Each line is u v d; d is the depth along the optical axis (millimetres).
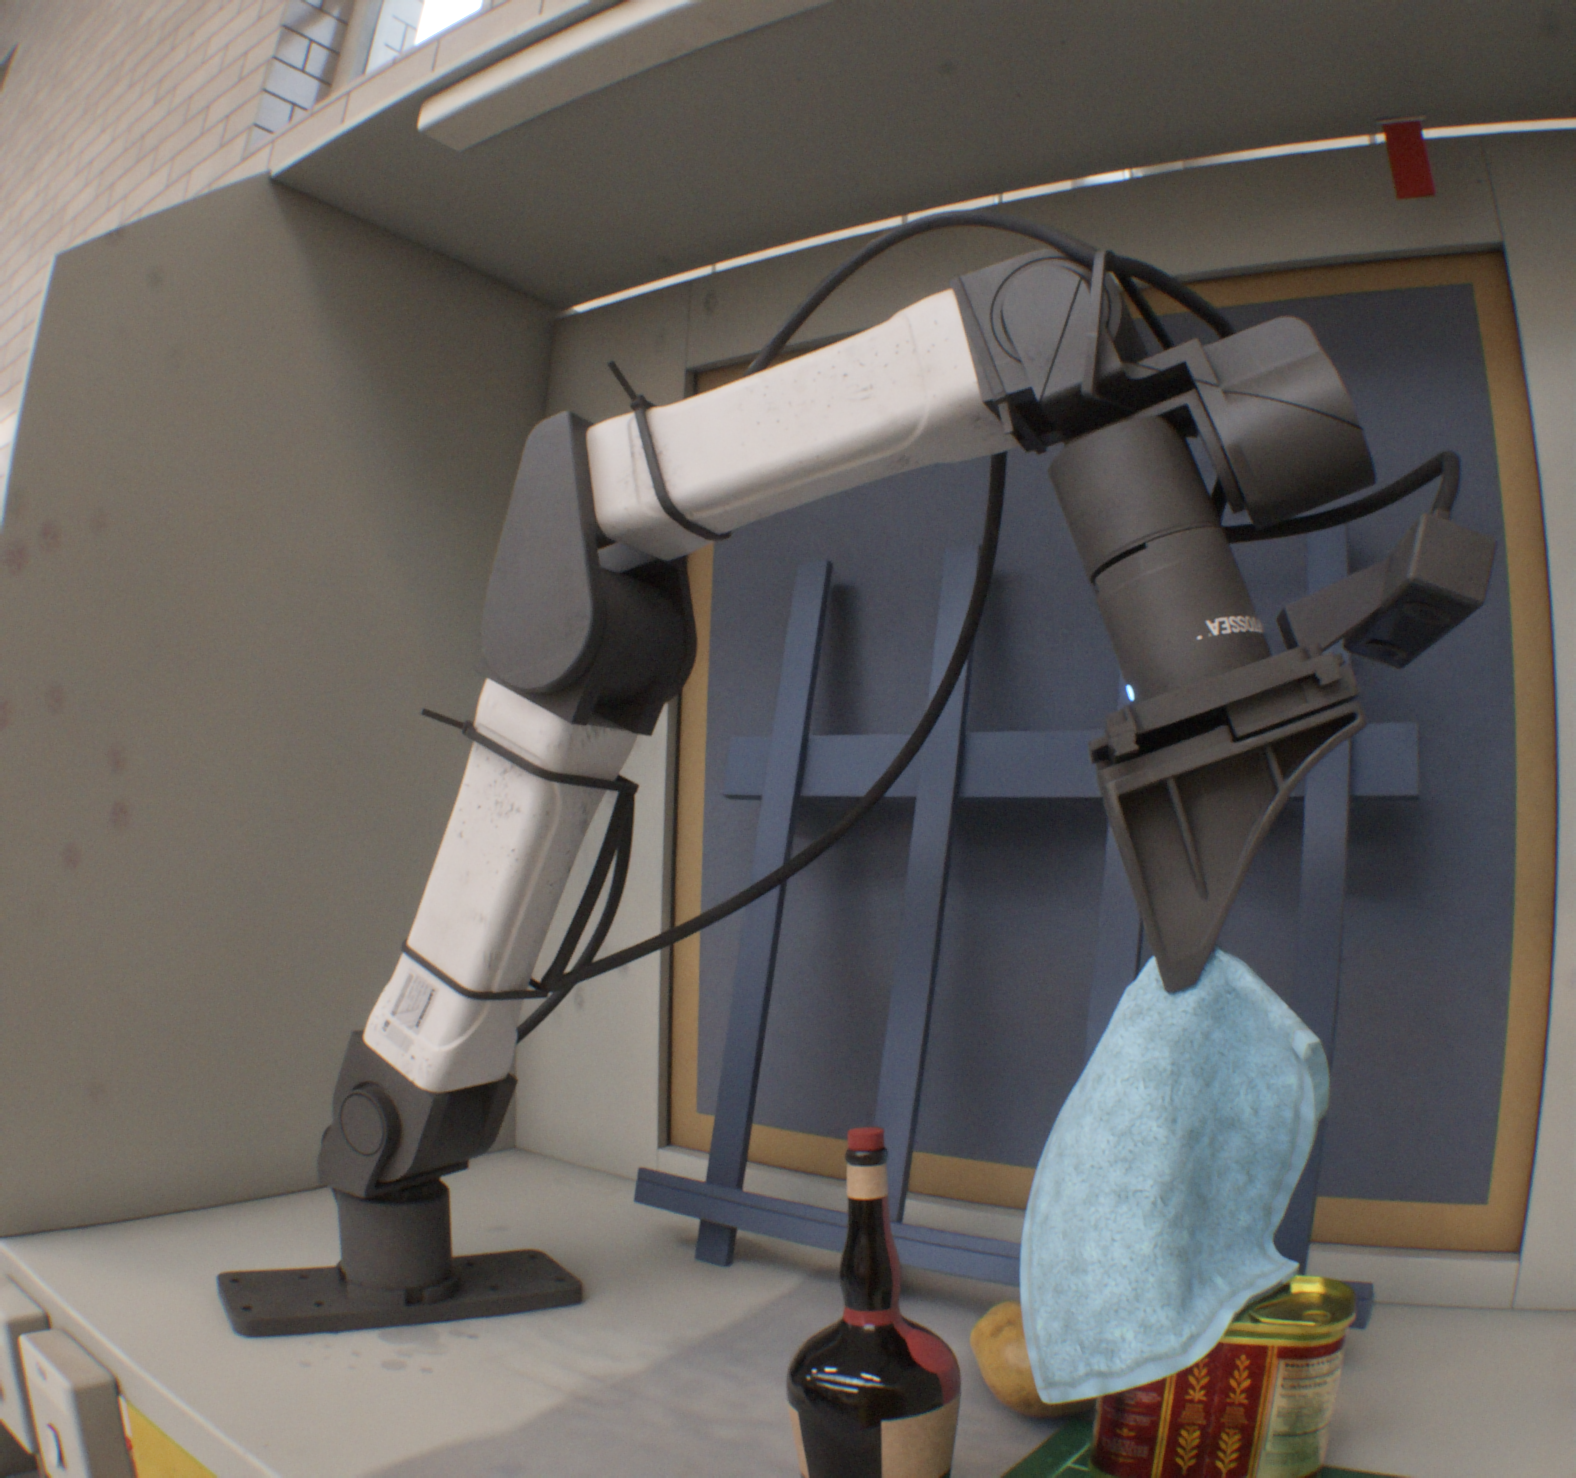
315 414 782
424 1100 540
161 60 2310
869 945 795
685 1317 601
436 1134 550
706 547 896
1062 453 447
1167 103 642
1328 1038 551
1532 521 589
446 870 555
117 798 651
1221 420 417
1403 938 614
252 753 741
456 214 810
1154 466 429
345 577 809
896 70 634
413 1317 552
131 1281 537
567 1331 568
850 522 830
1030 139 702
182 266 677
